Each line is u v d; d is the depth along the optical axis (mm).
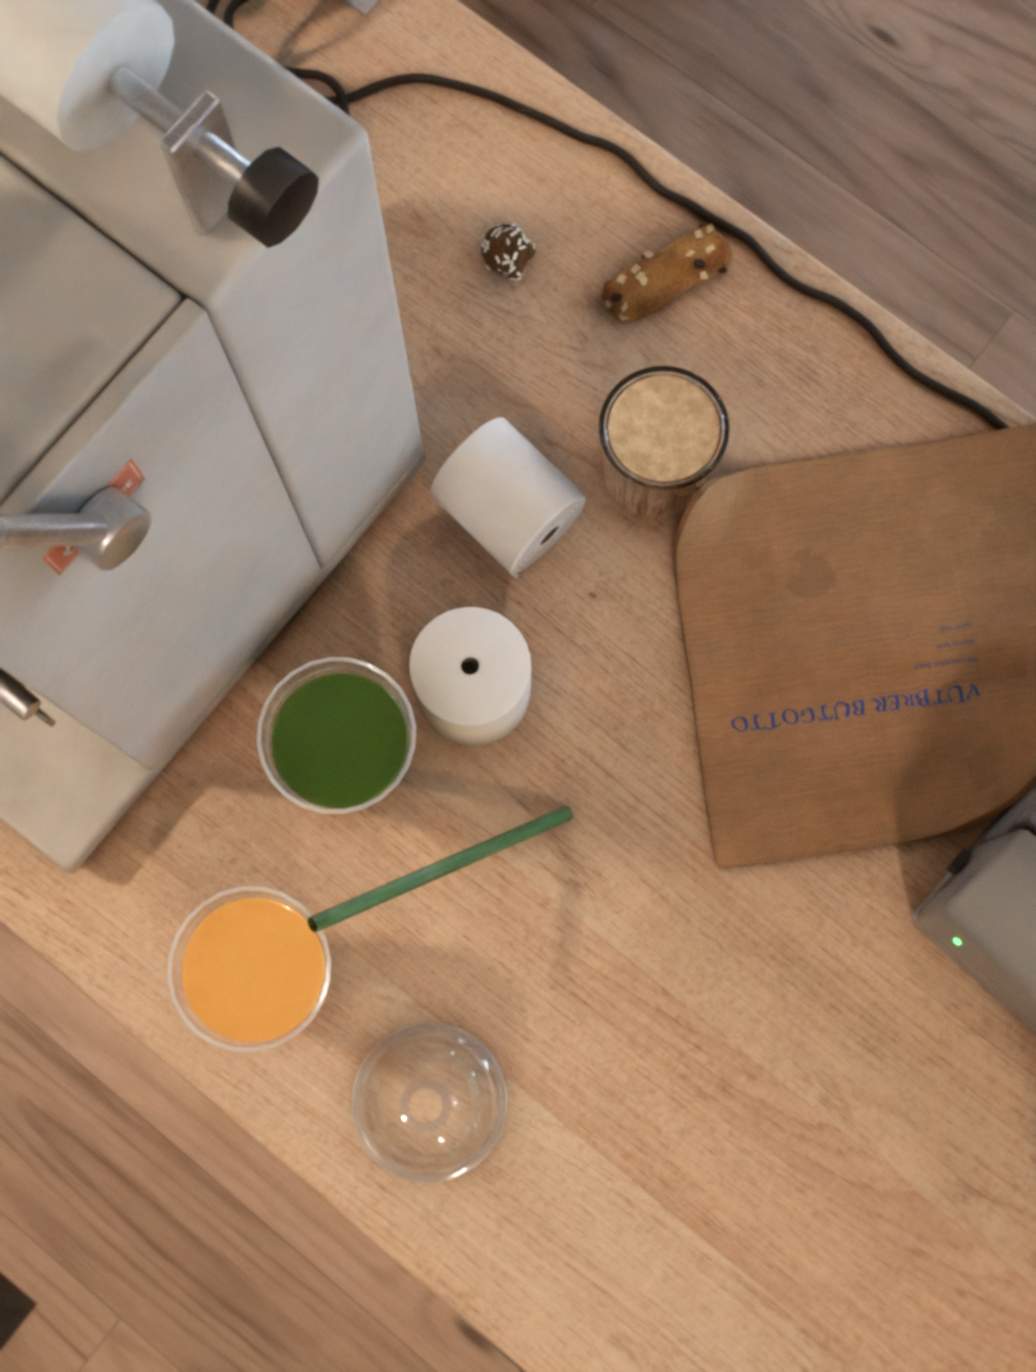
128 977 1155
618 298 1232
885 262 2230
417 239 1263
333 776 1081
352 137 767
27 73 685
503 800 1177
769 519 1212
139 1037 1148
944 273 2226
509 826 1173
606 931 1158
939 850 1167
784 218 2244
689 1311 1108
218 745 1187
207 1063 1143
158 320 751
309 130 767
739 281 1253
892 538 1208
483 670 1114
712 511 1202
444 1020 1147
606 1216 1121
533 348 1244
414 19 1299
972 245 2234
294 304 826
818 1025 1144
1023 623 1190
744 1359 1102
